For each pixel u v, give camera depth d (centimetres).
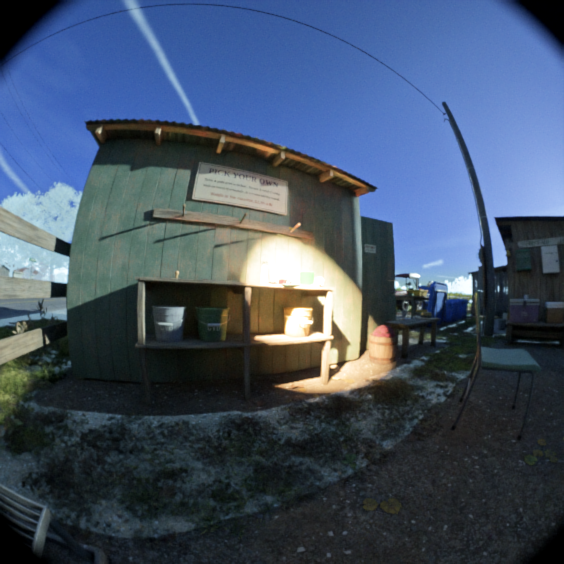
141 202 134.3
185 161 150.2
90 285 114.6
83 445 47.6
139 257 135.4
